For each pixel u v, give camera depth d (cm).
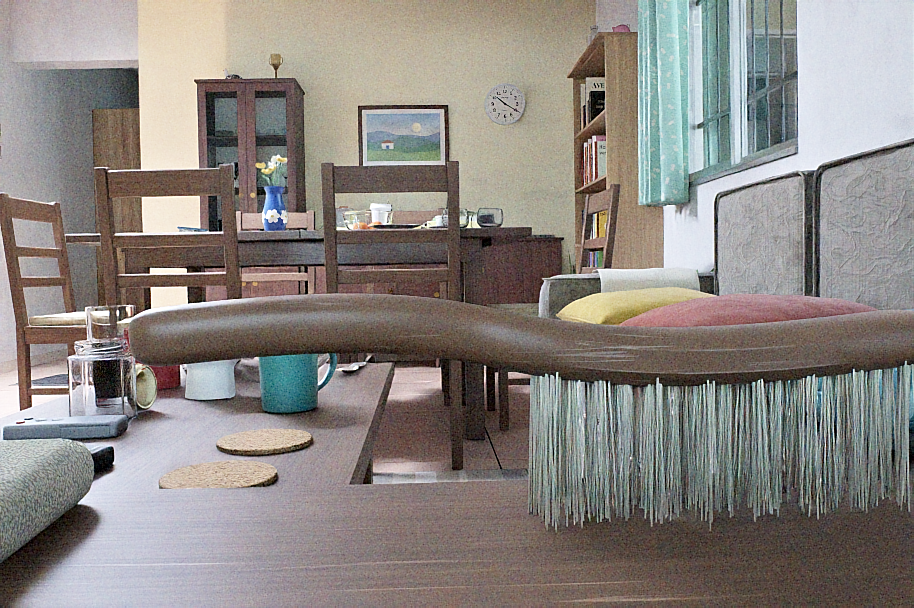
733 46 291.4
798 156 235.1
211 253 255.8
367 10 496.4
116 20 489.4
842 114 209.4
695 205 326.6
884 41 188.8
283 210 293.5
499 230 251.9
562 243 508.3
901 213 123.2
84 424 80.8
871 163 132.1
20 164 499.1
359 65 497.6
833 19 212.4
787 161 242.4
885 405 25.1
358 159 500.0
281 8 493.9
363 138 497.8
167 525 24.9
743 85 292.4
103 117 611.1
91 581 20.3
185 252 255.4
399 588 19.7
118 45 490.1
